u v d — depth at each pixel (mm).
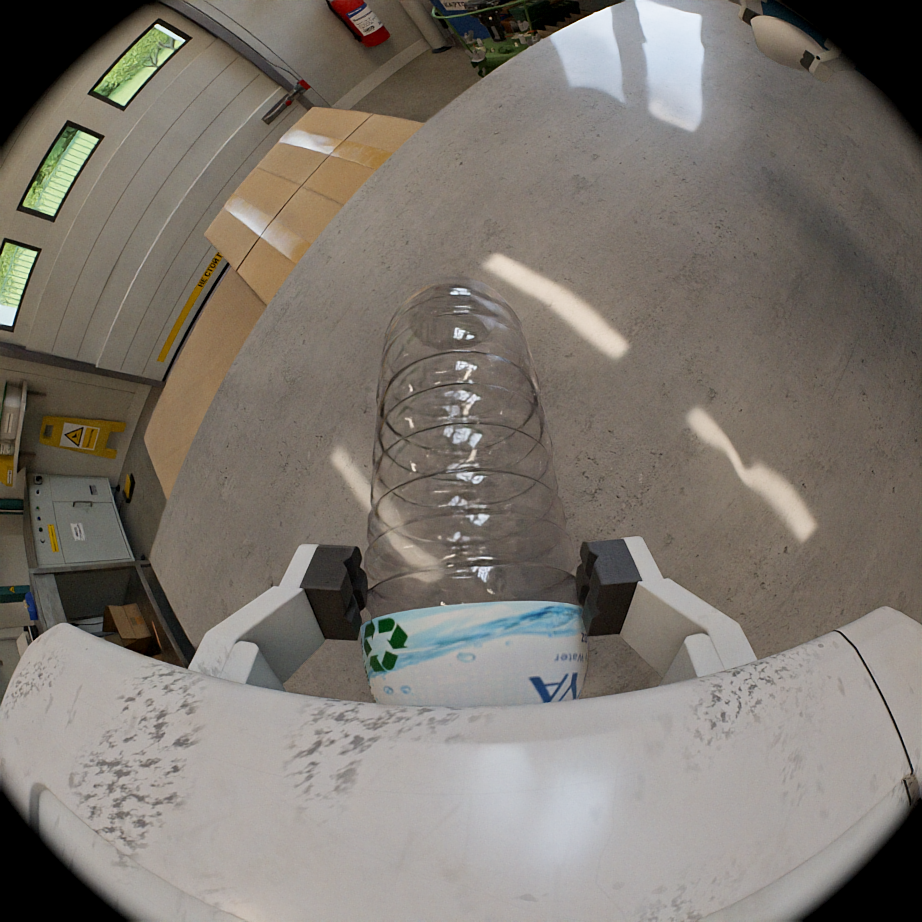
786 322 229
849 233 192
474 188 327
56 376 1261
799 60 63
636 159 272
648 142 267
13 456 1102
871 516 194
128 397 1797
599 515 279
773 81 193
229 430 420
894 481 185
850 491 205
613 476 277
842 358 208
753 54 193
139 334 1487
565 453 290
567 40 295
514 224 311
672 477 262
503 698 74
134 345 1500
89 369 1322
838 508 209
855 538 200
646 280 271
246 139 1175
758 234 234
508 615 81
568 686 82
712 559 247
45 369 1170
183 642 1685
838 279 205
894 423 185
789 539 225
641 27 254
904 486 179
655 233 268
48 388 1245
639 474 270
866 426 199
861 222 183
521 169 311
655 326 269
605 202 283
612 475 277
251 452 403
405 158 359
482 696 74
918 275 154
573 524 285
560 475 290
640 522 268
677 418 262
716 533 247
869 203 172
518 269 308
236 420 416
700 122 244
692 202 255
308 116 719
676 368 263
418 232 344
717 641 59
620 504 274
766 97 205
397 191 358
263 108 1091
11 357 840
